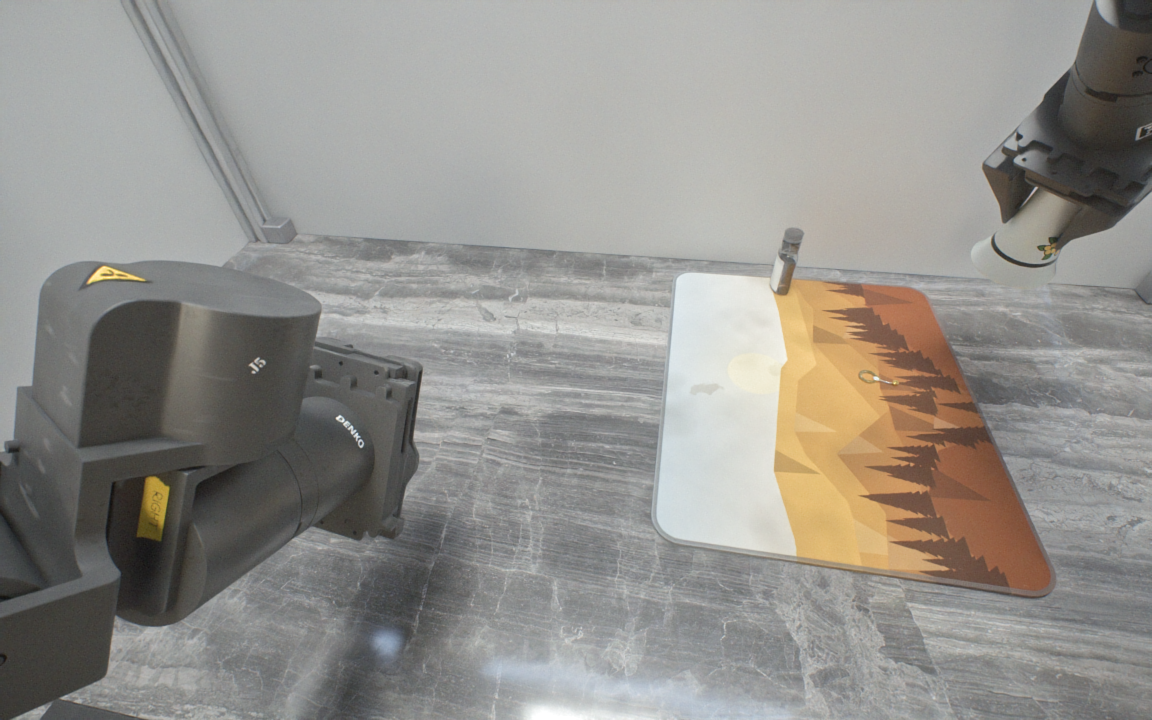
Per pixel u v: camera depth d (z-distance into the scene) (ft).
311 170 2.268
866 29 1.584
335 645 1.205
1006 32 1.530
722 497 1.420
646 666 1.149
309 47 1.912
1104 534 1.318
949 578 1.245
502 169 2.107
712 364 1.776
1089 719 1.051
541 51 1.785
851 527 1.345
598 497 1.449
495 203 2.219
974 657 1.136
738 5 1.600
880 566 1.271
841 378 1.708
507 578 1.299
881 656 1.145
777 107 1.774
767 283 2.081
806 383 1.699
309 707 1.120
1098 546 1.297
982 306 1.950
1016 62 1.575
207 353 0.522
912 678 1.113
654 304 2.035
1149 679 1.095
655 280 2.145
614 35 1.713
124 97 1.871
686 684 1.122
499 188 2.167
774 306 1.979
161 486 0.549
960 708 1.072
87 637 0.484
